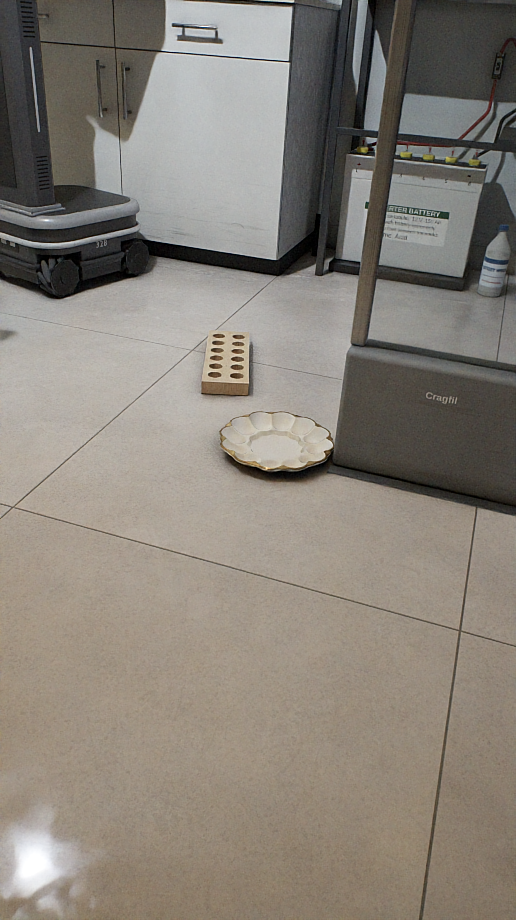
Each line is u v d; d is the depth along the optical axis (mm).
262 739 880
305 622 1059
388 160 1150
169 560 1162
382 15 2453
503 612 1103
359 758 865
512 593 1142
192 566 1152
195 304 2224
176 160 2387
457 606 1108
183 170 2396
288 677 967
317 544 1221
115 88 2336
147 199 2491
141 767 837
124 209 2261
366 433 1377
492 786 843
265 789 823
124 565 1144
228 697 932
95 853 748
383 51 2505
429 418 1317
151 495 1317
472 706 943
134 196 2501
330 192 2411
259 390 1725
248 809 800
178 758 850
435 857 766
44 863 736
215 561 1166
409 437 1351
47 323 2015
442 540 1252
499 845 782
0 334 1926
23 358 1802
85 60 2324
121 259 2368
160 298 2253
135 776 827
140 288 2325
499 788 842
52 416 1552
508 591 1146
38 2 2283
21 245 2152
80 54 2320
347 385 1340
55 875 727
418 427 1334
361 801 817
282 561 1177
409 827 794
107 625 1029
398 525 1283
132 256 2374
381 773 849
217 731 886
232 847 762
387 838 781
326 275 2573
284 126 2220
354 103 2618
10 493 1296
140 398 1651
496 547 1244
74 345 1892
